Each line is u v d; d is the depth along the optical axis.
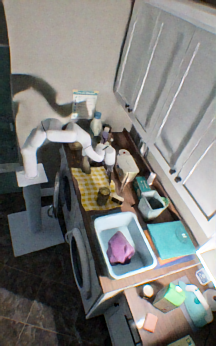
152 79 1.316
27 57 1.491
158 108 1.273
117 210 1.537
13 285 1.924
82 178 1.706
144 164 1.937
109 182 1.708
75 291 2.015
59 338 1.721
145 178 1.732
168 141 1.224
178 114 1.127
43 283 2.001
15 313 1.774
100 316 1.906
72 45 1.532
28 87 1.656
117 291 1.258
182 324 1.192
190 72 1.017
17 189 2.613
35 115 1.854
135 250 1.369
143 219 1.556
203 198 1.019
